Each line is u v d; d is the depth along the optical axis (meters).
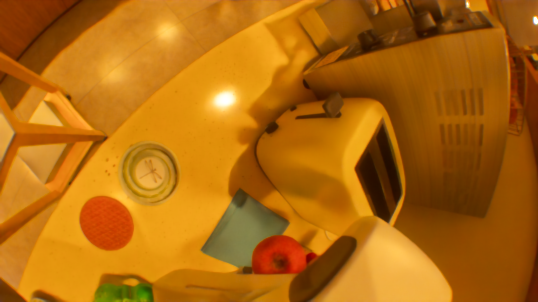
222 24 1.164
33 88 0.541
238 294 0.117
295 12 0.392
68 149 0.562
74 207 0.194
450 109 0.194
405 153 0.321
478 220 0.286
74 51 0.677
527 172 0.201
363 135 0.216
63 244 0.174
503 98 0.112
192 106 0.293
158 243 0.268
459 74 0.153
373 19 0.477
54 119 0.480
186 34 1.047
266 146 0.313
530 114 0.212
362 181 0.218
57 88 0.533
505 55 0.083
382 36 0.260
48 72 0.593
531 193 0.165
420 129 0.260
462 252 0.273
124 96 0.893
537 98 0.151
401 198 0.310
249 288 0.124
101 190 0.221
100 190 0.220
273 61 0.367
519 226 0.164
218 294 0.096
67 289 0.160
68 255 0.177
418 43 0.173
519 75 0.257
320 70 0.332
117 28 0.808
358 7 0.458
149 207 0.262
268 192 0.376
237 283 0.133
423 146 0.276
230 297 0.112
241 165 0.343
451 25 0.139
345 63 0.283
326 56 0.373
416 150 0.295
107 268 0.215
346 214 0.238
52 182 0.534
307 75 0.364
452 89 0.174
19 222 0.232
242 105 0.339
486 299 0.137
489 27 0.084
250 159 0.352
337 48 0.366
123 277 0.229
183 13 1.015
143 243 0.254
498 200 0.260
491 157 0.167
